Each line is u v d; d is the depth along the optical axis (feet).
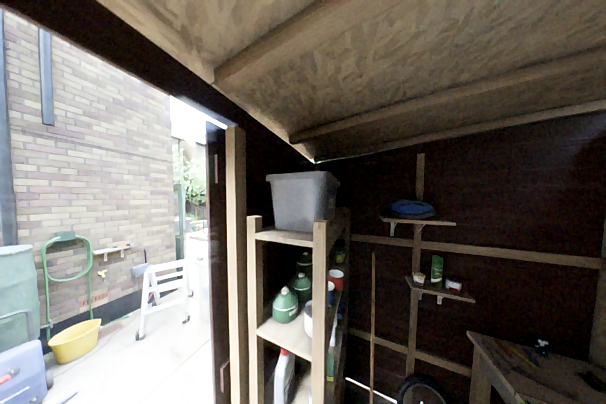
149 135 7.076
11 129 4.190
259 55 1.134
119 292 6.292
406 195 3.423
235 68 1.245
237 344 1.610
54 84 4.779
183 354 4.860
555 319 2.547
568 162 2.417
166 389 3.941
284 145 2.648
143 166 6.910
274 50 1.089
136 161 6.680
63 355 4.430
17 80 4.232
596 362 2.307
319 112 2.136
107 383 4.037
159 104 7.377
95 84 5.554
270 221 2.296
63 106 4.951
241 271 1.631
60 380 4.066
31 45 4.393
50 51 4.568
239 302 1.613
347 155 3.799
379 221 3.685
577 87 1.880
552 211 2.516
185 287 6.357
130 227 6.557
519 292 2.724
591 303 2.373
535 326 2.652
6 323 3.534
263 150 2.091
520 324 2.733
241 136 1.584
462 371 3.065
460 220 3.041
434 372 3.330
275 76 1.484
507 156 2.717
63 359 4.447
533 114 2.464
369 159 3.720
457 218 3.060
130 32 0.865
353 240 3.971
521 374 2.191
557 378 2.127
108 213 5.961
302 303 2.034
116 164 6.122
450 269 3.142
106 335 5.466
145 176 6.988
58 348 4.358
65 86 4.967
